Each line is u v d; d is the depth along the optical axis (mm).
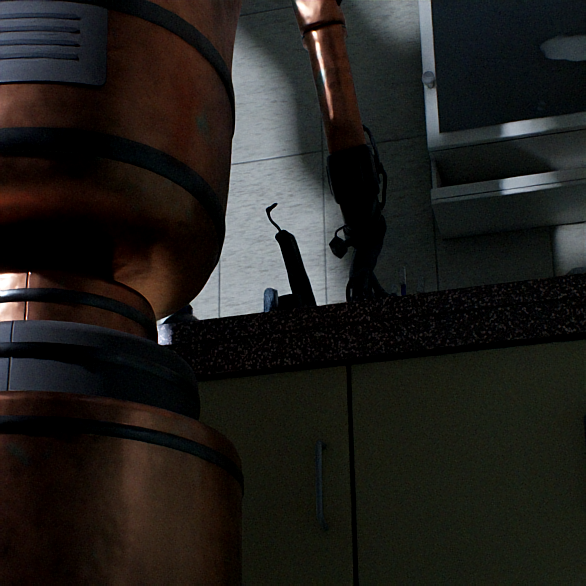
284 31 2461
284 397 1714
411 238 2243
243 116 2418
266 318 1749
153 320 1288
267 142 2385
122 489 1070
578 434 1598
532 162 2188
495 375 1651
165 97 1229
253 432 1708
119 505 1064
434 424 1649
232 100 1371
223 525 1155
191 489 1120
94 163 1179
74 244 1239
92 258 1269
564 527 1563
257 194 2352
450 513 1604
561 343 1643
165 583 1069
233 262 2316
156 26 1243
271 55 2449
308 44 1857
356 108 1848
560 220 2166
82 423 1071
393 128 2327
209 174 1281
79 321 1199
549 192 2074
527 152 2157
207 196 1272
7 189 1173
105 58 1200
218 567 1132
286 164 2358
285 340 1730
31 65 1185
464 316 1678
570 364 1631
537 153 2160
